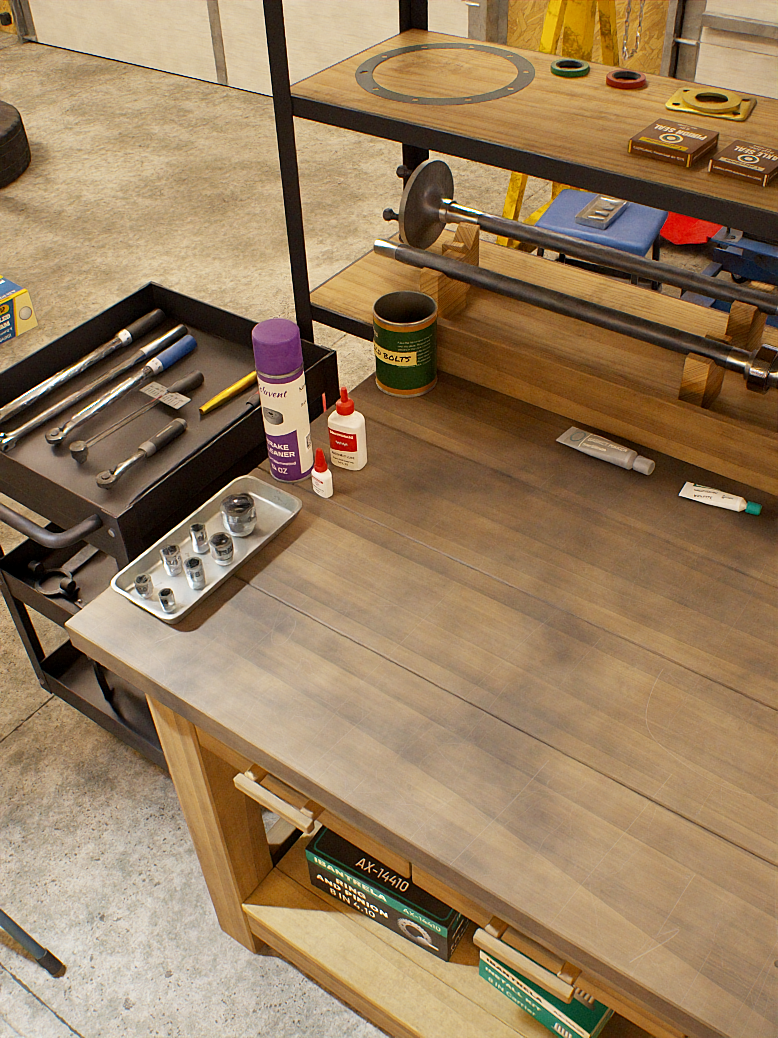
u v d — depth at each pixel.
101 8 5.382
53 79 5.386
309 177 4.330
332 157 4.477
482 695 1.189
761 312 1.627
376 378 1.653
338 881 1.671
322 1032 1.750
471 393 1.633
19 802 2.111
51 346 1.830
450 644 1.248
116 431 1.733
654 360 1.685
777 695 1.173
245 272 3.737
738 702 1.168
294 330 1.342
